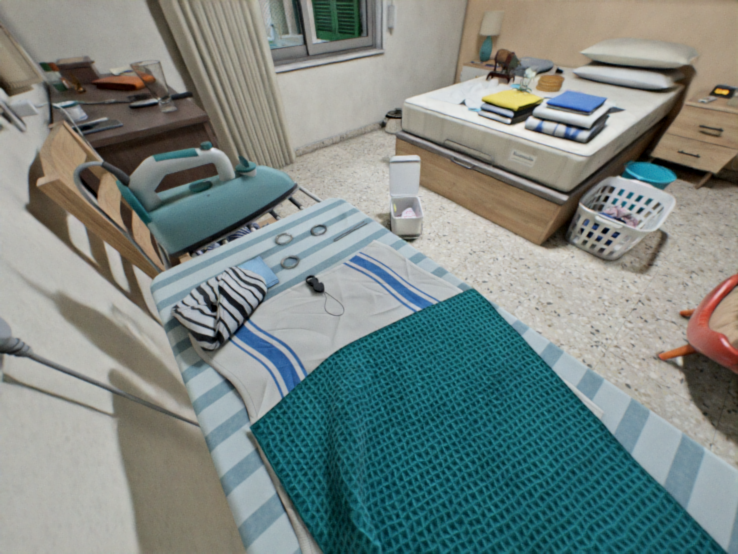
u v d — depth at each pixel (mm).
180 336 343
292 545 213
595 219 1541
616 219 1592
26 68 564
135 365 505
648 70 1969
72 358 363
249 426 272
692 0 1942
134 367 497
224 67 1862
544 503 224
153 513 331
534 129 1524
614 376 1164
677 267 1584
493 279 1551
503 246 1739
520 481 235
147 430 420
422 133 2025
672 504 220
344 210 524
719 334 962
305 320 355
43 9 1376
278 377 303
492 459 246
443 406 277
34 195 541
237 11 1744
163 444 436
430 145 1989
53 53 1467
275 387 296
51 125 683
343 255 438
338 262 427
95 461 299
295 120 2499
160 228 421
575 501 225
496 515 220
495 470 240
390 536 212
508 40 2878
